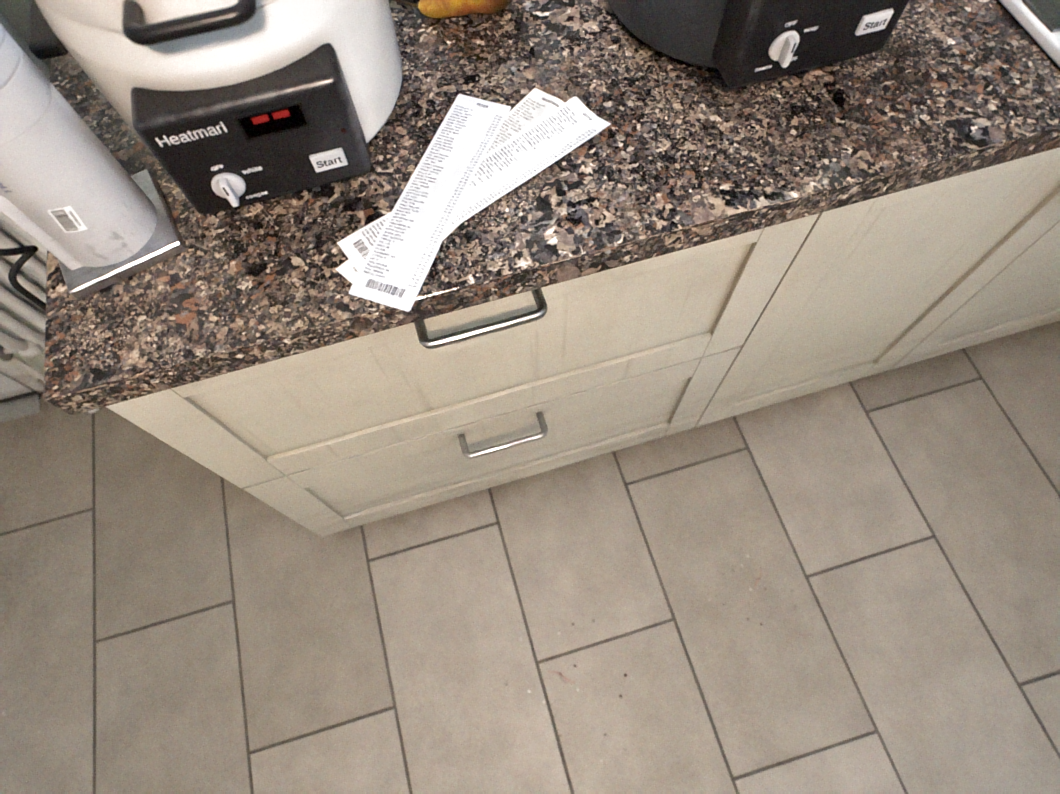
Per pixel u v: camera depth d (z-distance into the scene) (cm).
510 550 138.7
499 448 97.7
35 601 138.3
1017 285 112.9
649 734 123.4
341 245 60.9
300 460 90.3
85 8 45.3
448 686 128.3
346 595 136.2
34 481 149.4
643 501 141.9
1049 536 135.5
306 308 58.3
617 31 71.5
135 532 143.5
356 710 127.1
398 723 125.9
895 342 121.4
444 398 87.3
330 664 130.8
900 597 131.7
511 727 124.9
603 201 61.9
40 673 132.3
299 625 134.1
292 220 62.5
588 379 93.9
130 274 60.1
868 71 67.4
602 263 61.7
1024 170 76.7
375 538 140.9
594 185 62.7
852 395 150.0
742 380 114.2
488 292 60.5
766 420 148.4
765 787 119.2
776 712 124.1
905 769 119.6
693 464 144.8
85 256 57.8
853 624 130.0
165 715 128.1
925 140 63.4
